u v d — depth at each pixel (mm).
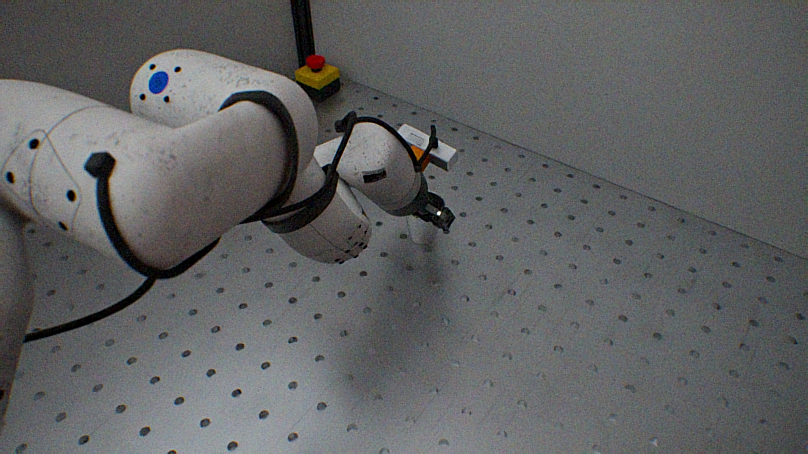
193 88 420
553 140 1109
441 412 752
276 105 391
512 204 1042
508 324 852
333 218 602
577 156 1096
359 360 810
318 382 785
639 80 945
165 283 913
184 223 342
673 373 792
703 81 886
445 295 892
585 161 1092
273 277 921
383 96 1306
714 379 785
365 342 831
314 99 1291
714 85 879
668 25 872
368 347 825
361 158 668
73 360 813
